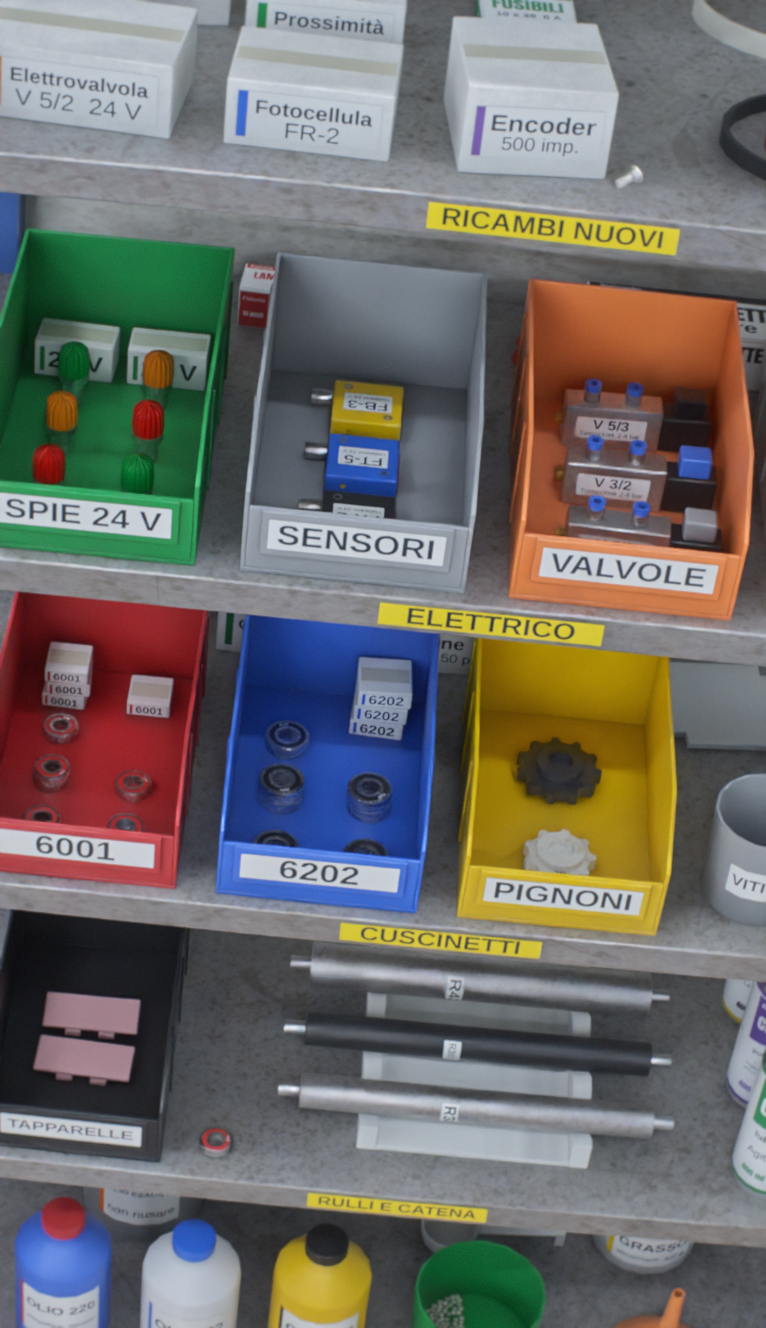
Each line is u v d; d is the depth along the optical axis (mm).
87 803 2010
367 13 1637
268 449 1853
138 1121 2133
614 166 1592
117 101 1554
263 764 2061
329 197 1550
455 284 1872
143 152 1553
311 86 1541
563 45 1580
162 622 2090
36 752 2047
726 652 1766
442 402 1916
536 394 1931
